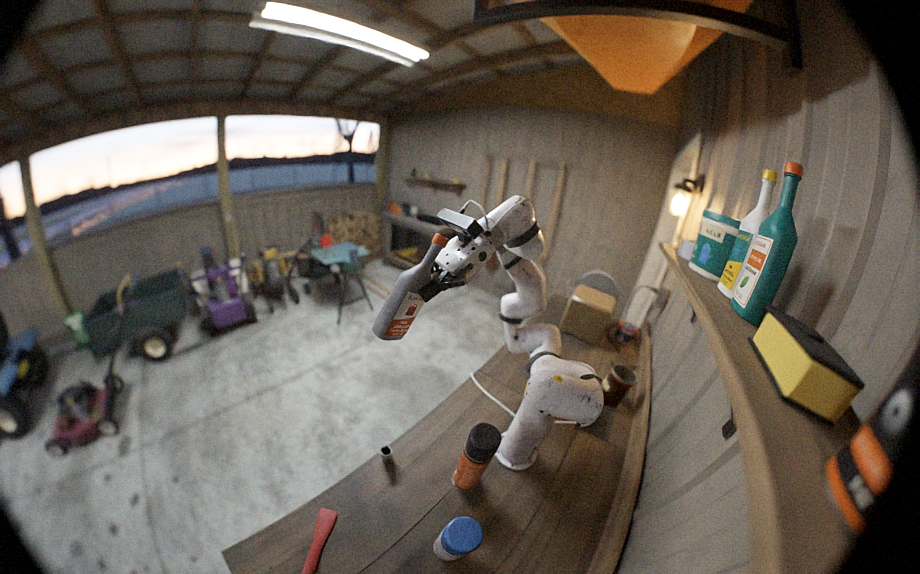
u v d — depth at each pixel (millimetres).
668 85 1318
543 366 560
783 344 95
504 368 911
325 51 1694
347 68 2107
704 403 347
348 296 3012
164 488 666
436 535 388
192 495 729
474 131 2827
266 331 2200
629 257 2119
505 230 497
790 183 121
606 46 485
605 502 431
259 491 931
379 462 543
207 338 1911
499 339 2543
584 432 647
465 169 3092
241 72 1624
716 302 240
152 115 1272
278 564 258
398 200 4088
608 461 544
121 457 634
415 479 513
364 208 4229
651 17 249
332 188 3615
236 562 224
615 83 769
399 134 3642
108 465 525
